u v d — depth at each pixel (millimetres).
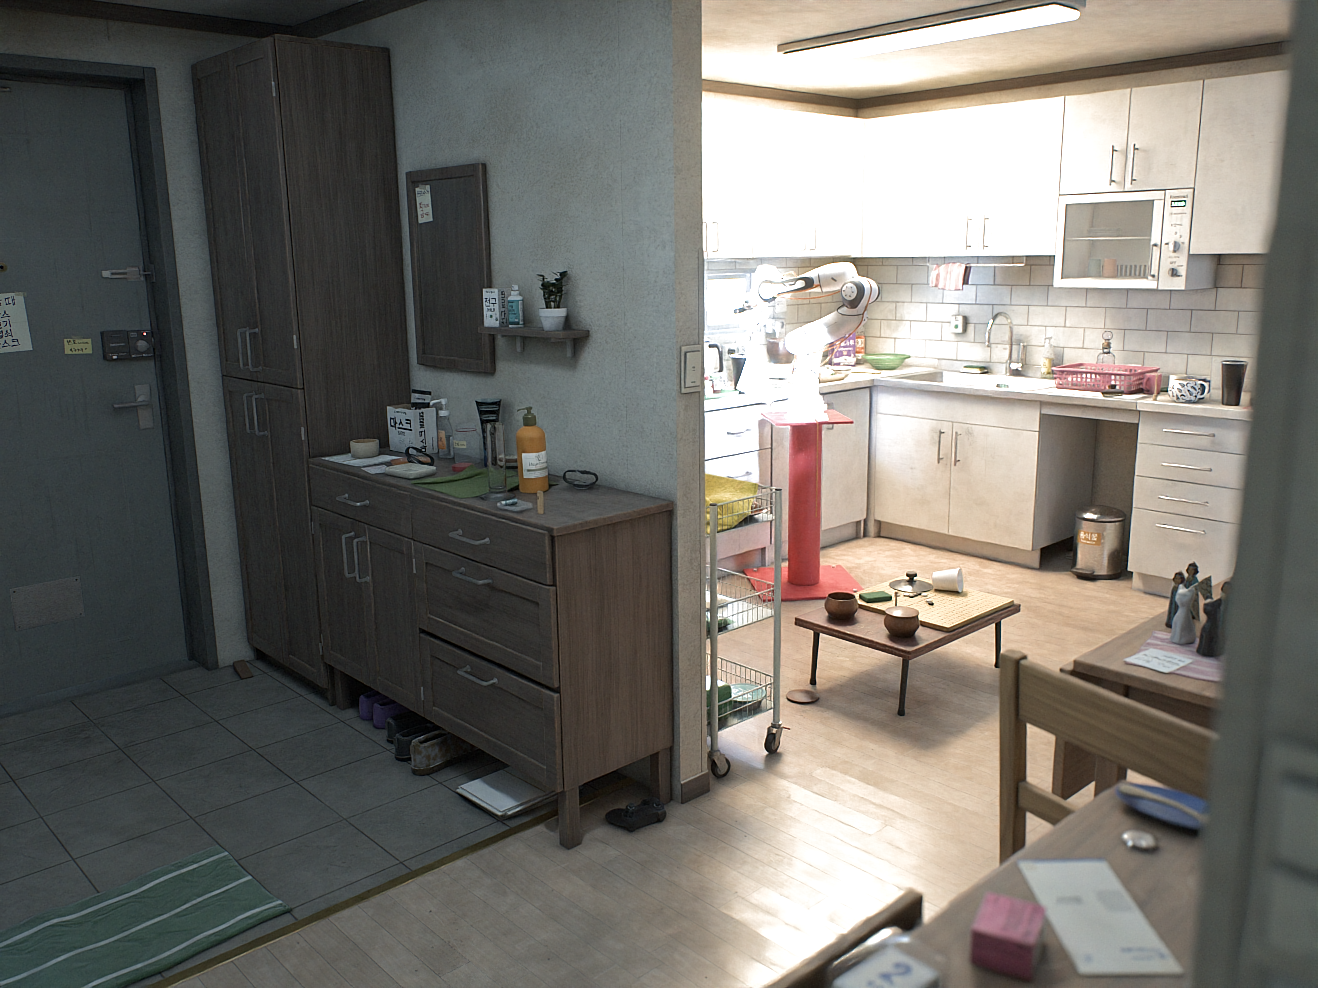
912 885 2639
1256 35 4387
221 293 3850
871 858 2759
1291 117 491
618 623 2813
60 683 3893
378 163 3569
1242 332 4832
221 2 3534
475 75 3224
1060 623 4449
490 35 3141
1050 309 5469
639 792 3115
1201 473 4514
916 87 5663
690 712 3019
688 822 2947
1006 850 1794
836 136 5555
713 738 3152
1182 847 1296
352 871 2738
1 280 3589
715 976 2320
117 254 3814
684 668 2976
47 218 3653
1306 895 523
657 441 2885
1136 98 4706
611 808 3028
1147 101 4674
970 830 2883
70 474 3815
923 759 3287
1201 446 4497
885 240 5748
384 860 2786
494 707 2932
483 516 2815
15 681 3793
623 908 2565
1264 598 529
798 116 5343
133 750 3433
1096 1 3726
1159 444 4622
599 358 3007
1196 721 1972
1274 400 512
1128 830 1336
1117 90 4759
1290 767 527
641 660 2889
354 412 3641
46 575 3811
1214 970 576
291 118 3356
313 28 3844
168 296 3792
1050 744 3373
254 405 3689
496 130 3190
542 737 2783
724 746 3395
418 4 3383
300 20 3822
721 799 3067
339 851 2831
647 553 2846
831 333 4663
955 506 5404
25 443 3706
